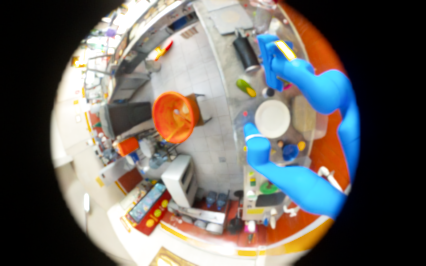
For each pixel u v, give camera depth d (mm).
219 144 1691
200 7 257
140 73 1362
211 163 1932
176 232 1502
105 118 883
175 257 805
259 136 332
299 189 109
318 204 55
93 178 1728
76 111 1207
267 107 434
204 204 2345
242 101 508
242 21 254
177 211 1811
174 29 639
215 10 247
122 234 1044
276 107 412
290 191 130
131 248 720
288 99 388
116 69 753
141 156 3126
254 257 578
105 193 2028
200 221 1490
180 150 2107
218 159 1829
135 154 2190
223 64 452
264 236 898
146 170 1334
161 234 1408
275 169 219
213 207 2176
